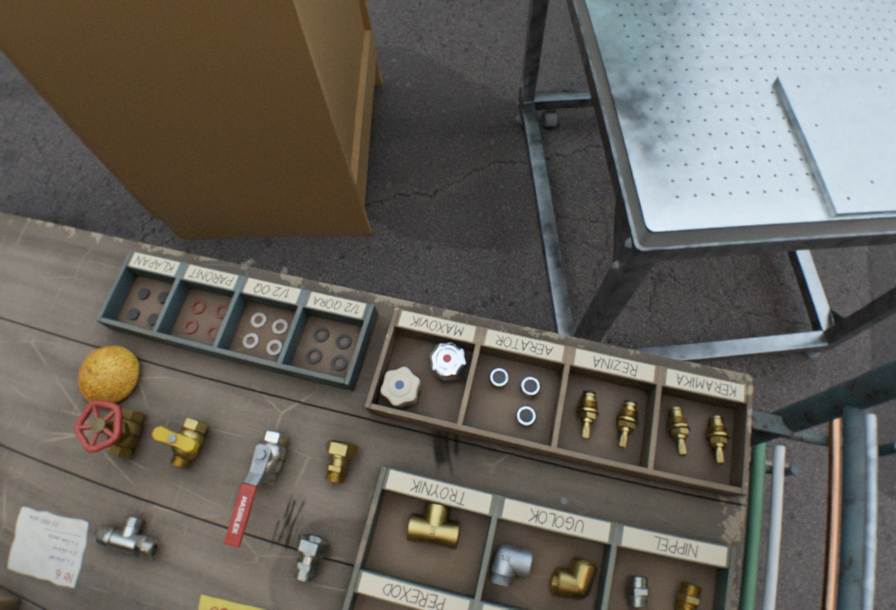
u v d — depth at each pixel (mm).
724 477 563
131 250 686
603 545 540
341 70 1297
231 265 675
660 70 782
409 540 526
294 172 1297
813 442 679
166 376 619
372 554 539
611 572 503
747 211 685
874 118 733
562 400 567
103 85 1004
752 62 790
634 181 707
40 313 653
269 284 629
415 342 628
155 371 621
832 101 744
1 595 498
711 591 519
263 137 1176
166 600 524
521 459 578
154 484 571
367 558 538
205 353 620
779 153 722
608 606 517
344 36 1326
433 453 582
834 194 680
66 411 603
